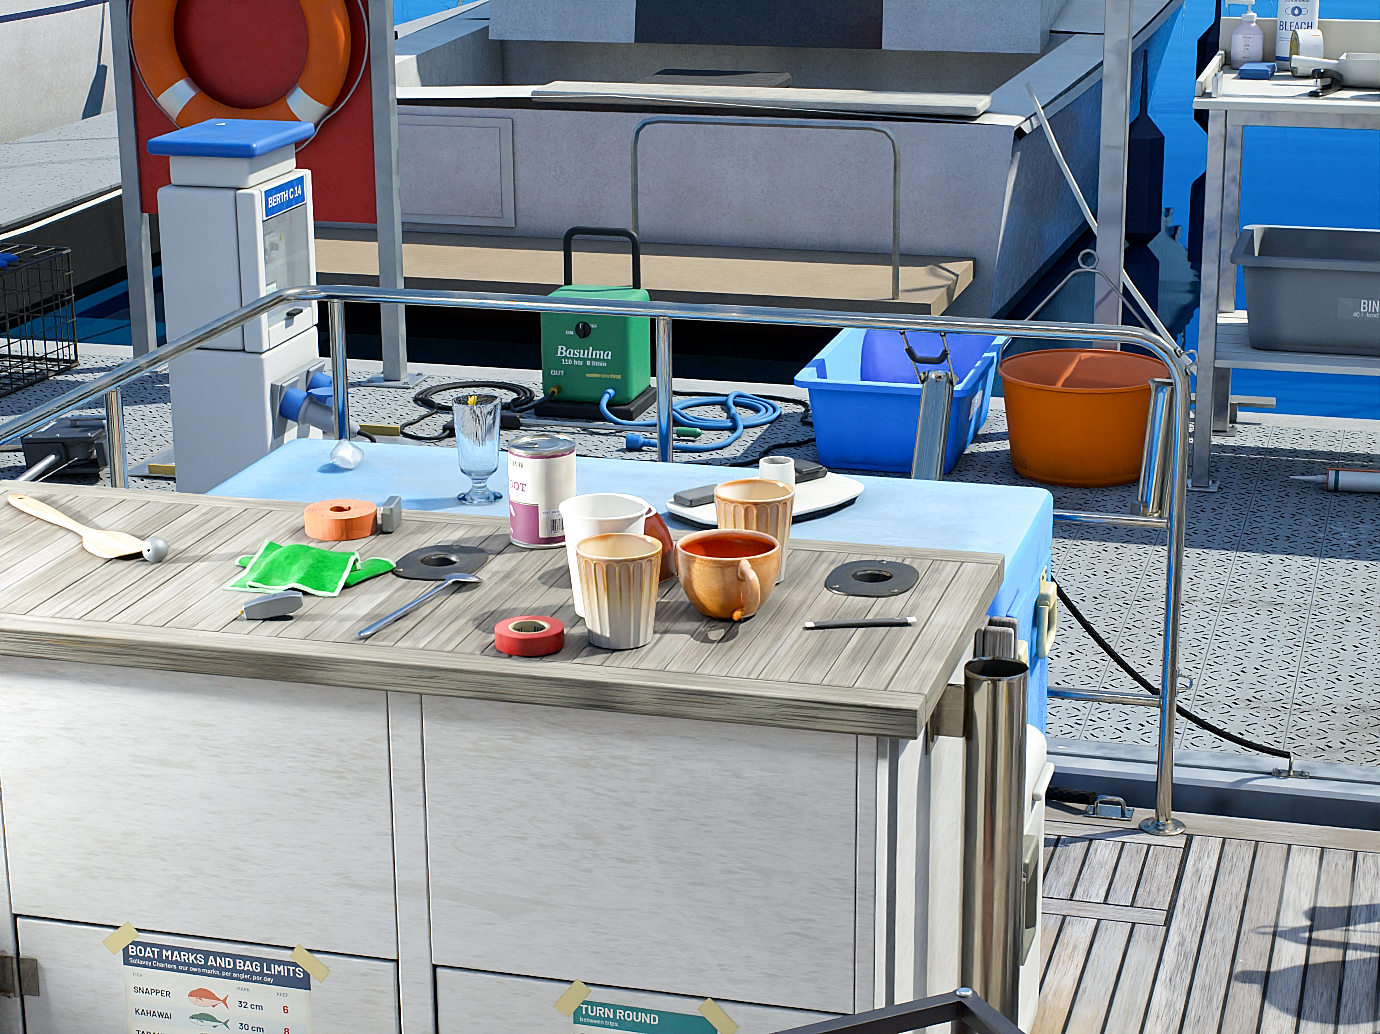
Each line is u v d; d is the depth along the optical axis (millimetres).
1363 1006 3694
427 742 2651
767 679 2565
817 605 2774
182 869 2770
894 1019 1821
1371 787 4437
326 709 2671
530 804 2640
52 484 3225
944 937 2852
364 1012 2760
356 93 6939
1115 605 5338
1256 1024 3646
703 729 2567
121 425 3860
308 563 2838
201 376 5059
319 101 6877
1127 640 5139
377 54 6880
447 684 2610
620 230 6770
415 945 2720
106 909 2809
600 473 4141
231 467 5096
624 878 2635
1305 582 5468
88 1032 2860
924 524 3871
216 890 2766
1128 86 6393
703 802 2589
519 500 2956
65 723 2758
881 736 2505
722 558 2688
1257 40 6267
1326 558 5620
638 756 2594
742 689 2538
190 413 5087
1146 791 4511
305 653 2645
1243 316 6449
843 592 2805
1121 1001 3714
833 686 2547
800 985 2616
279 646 2664
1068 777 4542
